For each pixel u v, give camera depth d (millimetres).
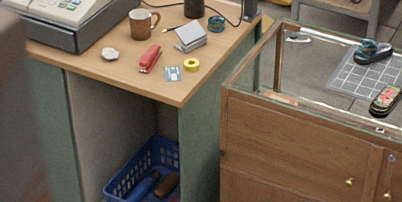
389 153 2286
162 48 2636
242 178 2677
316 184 2513
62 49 2635
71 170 2953
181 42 2651
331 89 2439
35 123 633
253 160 2597
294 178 2548
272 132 2478
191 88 2451
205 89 2604
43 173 668
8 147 608
